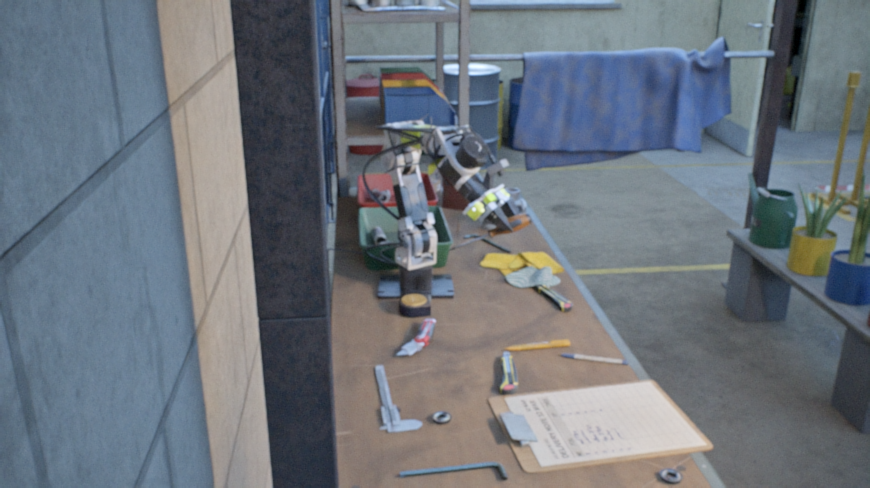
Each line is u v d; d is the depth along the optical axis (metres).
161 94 0.639
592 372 1.555
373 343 1.669
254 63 0.605
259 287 0.670
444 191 2.510
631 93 3.535
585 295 1.897
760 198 3.492
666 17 6.850
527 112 3.491
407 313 1.776
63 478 0.404
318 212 0.652
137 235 0.555
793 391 3.053
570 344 1.665
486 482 1.236
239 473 0.962
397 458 1.294
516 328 1.734
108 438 0.477
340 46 2.562
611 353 1.628
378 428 1.374
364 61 3.367
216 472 0.815
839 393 2.900
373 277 2.002
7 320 0.347
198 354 0.747
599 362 1.592
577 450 1.307
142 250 0.567
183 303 0.691
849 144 6.864
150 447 0.569
